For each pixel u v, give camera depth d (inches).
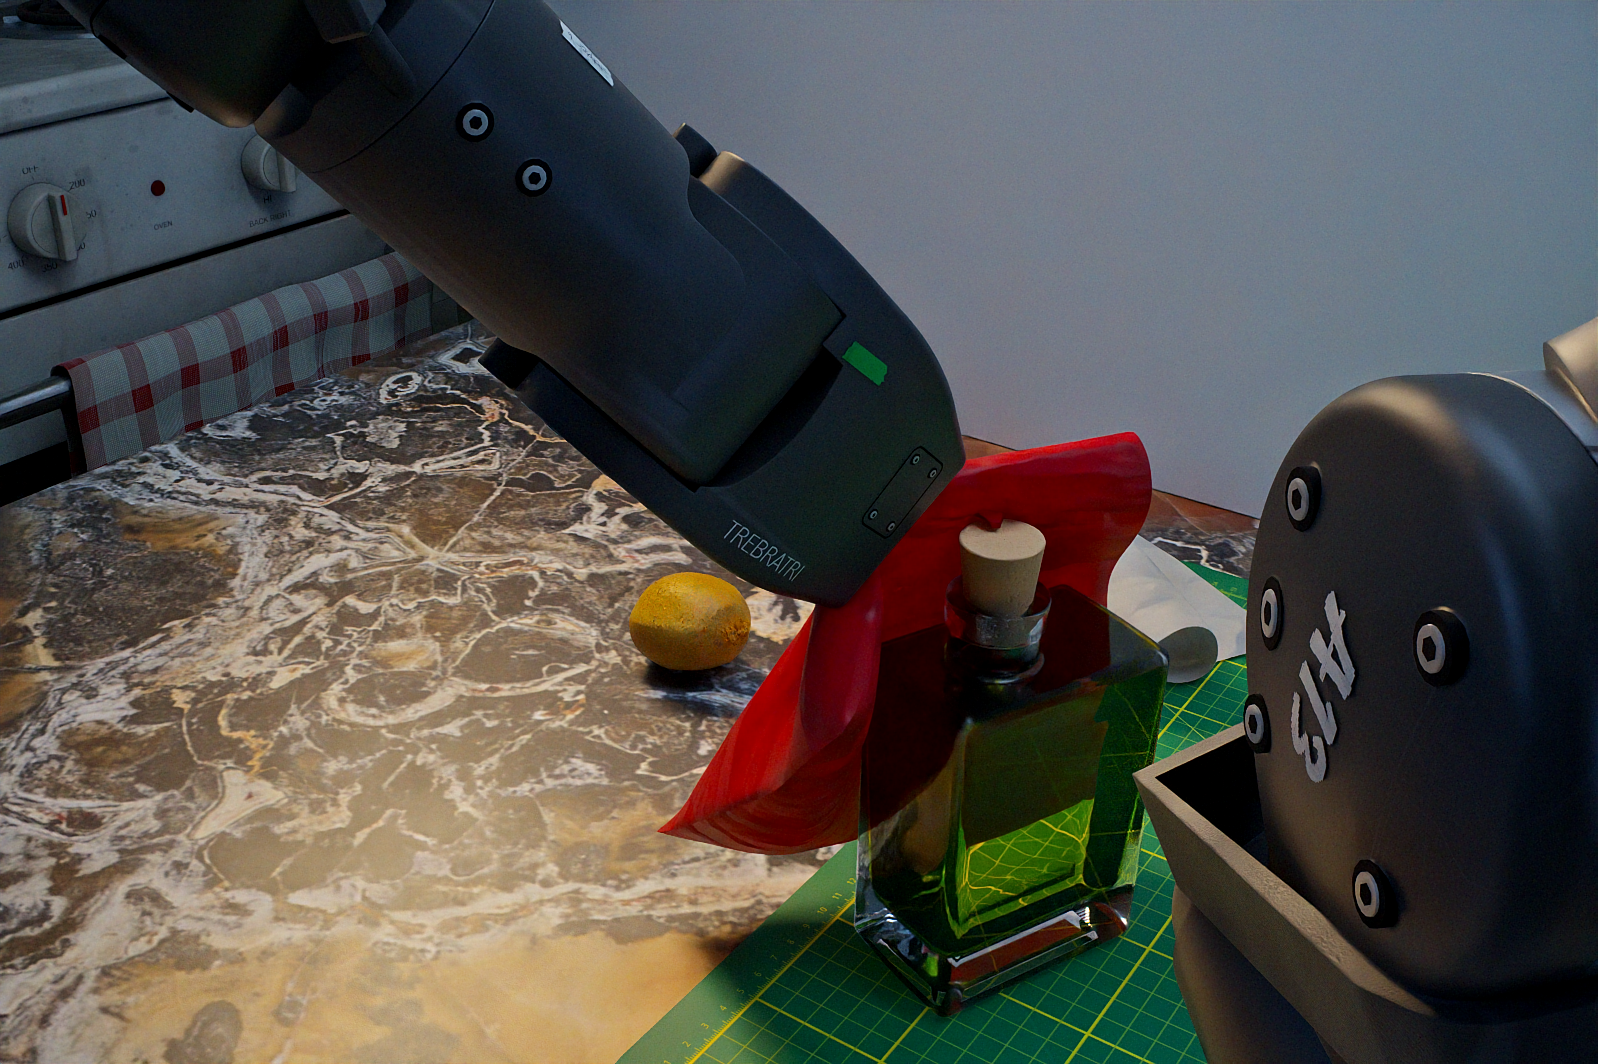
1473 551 5.56
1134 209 32.94
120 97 42.81
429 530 32.91
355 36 11.91
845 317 15.86
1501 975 5.75
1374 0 28.63
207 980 21.25
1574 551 5.37
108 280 45.67
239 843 23.84
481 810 24.70
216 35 11.79
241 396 45.80
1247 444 33.51
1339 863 6.52
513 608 30.17
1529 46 27.43
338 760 25.77
